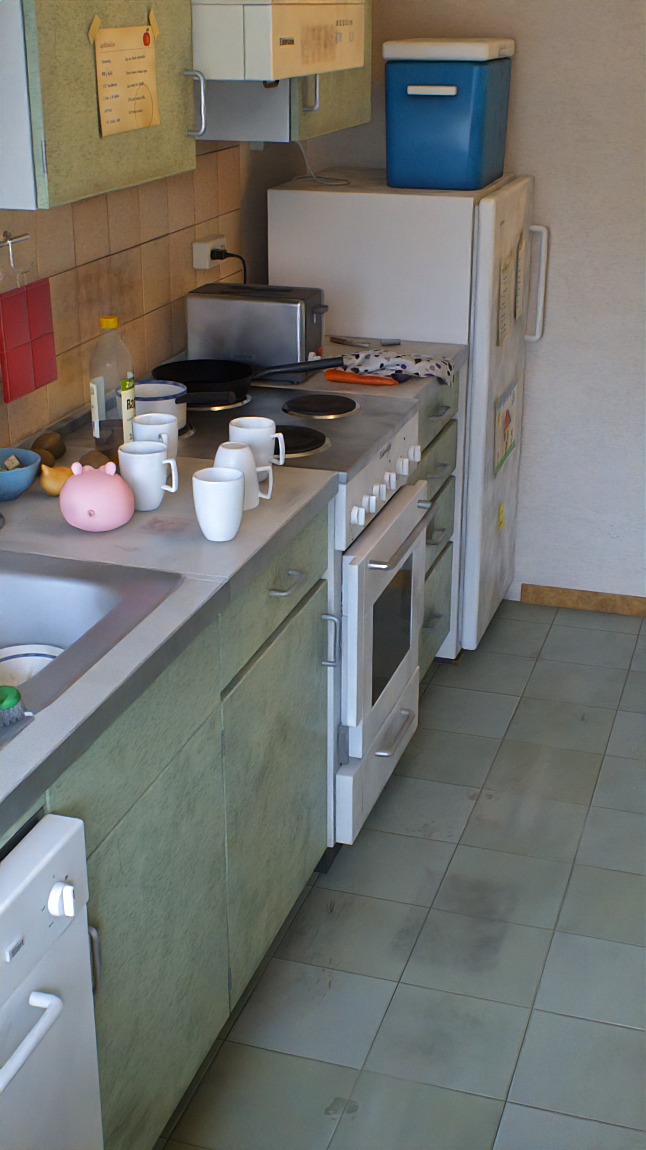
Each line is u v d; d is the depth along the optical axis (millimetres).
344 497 2646
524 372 4144
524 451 4229
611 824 3209
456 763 3465
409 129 3560
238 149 3587
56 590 2148
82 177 2106
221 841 2302
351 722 2817
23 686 1803
